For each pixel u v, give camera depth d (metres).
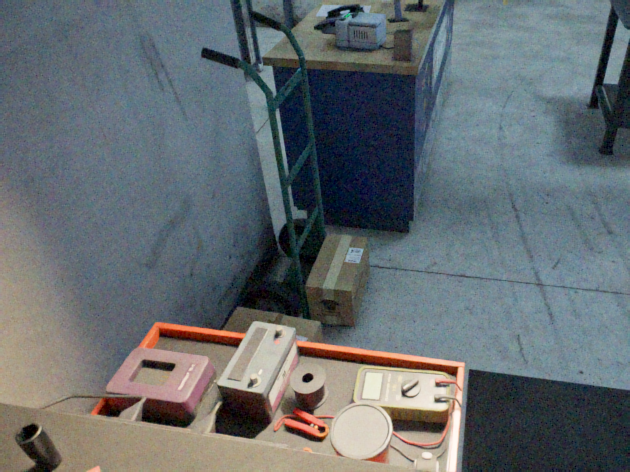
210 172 1.974
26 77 1.143
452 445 0.890
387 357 1.039
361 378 0.979
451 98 4.251
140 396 0.893
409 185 2.635
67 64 1.251
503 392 2.043
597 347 2.227
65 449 0.739
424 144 2.925
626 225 2.906
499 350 2.213
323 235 2.471
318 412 0.964
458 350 2.213
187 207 1.838
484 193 3.156
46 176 1.222
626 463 1.817
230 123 2.093
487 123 3.896
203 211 1.950
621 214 2.988
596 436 1.897
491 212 3.001
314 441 0.919
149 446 0.743
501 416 1.960
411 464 0.886
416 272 2.598
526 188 3.200
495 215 2.978
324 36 2.553
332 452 0.903
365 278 2.486
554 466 1.808
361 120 2.459
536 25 5.803
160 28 1.590
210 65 1.899
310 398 0.955
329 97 2.415
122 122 1.463
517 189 3.191
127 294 1.557
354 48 2.408
